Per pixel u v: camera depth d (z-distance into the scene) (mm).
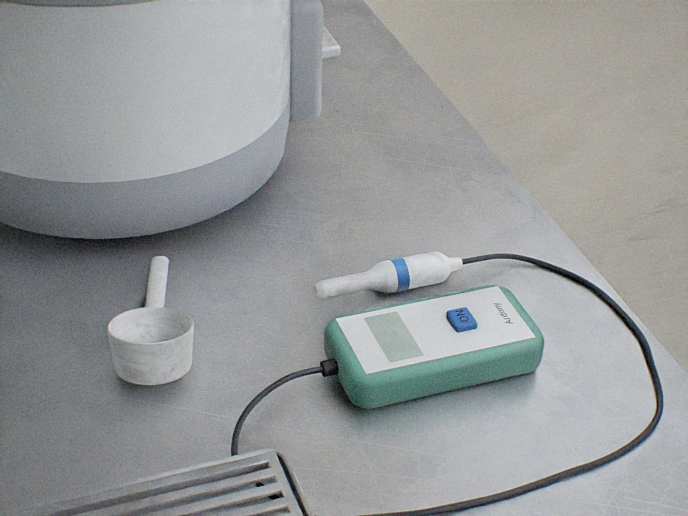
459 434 723
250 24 811
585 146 1531
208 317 804
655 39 1471
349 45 1129
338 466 699
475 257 843
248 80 834
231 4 788
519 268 858
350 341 748
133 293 822
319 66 926
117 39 759
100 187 819
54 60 763
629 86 1499
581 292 838
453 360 739
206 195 855
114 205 829
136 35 760
